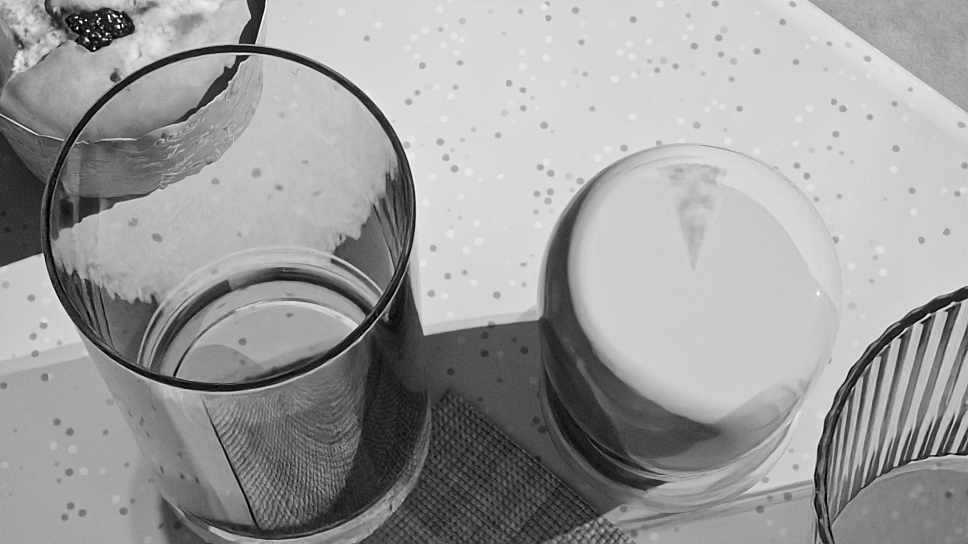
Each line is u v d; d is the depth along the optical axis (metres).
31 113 0.595
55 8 0.601
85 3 0.600
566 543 0.614
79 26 0.599
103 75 0.595
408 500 0.617
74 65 0.596
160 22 0.598
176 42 0.598
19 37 0.600
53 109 0.594
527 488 0.618
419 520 0.615
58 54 0.596
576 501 0.617
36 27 0.600
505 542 0.614
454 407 0.624
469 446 0.621
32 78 0.595
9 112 0.600
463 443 0.621
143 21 0.599
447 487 0.618
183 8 0.601
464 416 0.623
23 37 0.600
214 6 0.603
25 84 0.595
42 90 0.595
